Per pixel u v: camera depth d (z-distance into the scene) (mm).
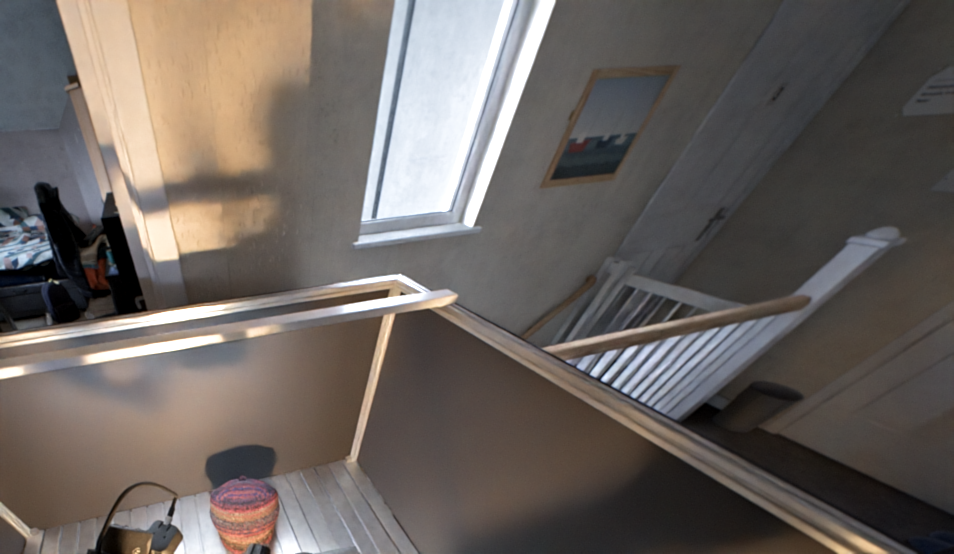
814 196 1876
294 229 743
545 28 1272
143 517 1061
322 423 1030
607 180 1751
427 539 882
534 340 2503
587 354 1317
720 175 1932
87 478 941
